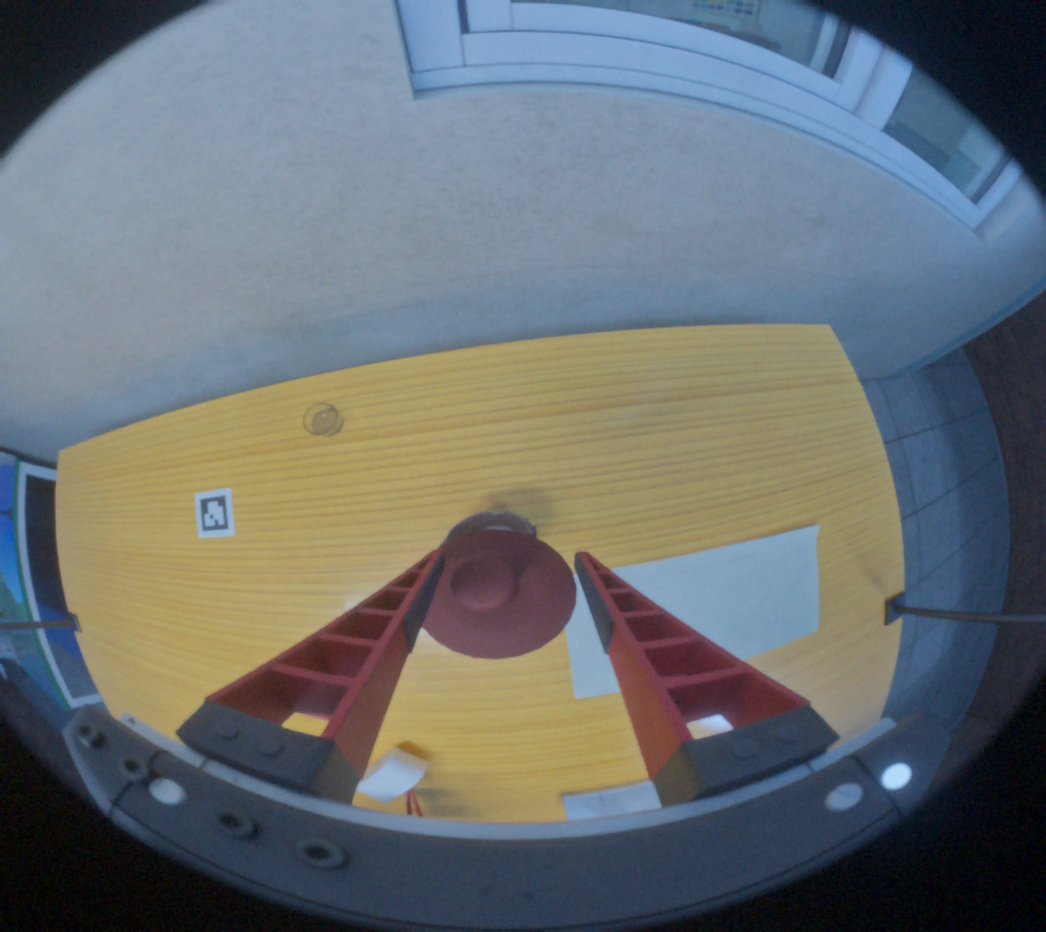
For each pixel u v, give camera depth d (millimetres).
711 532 436
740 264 479
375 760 336
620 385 501
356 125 200
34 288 170
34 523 937
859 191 244
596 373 508
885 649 335
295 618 415
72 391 455
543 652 398
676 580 419
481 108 204
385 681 62
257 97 124
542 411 493
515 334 680
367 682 53
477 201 339
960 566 916
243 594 424
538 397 499
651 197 341
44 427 534
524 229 398
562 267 486
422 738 355
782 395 490
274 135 180
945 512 1038
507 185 318
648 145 255
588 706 369
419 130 223
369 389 512
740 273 505
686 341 521
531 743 350
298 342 575
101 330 343
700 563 424
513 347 524
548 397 499
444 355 524
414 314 564
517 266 475
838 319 666
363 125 202
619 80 190
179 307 383
